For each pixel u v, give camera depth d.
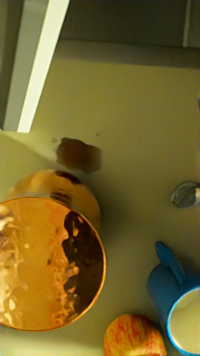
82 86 0.322
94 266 0.169
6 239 0.162
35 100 0.071
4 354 0.391
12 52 0.057
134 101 0.329
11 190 0.261
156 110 0.333
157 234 0.368
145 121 0.335
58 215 0.161
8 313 0.172
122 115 0.332
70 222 0.162
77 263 0.168
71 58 0.313
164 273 0.341
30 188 0.231
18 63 0.060
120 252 0.370
